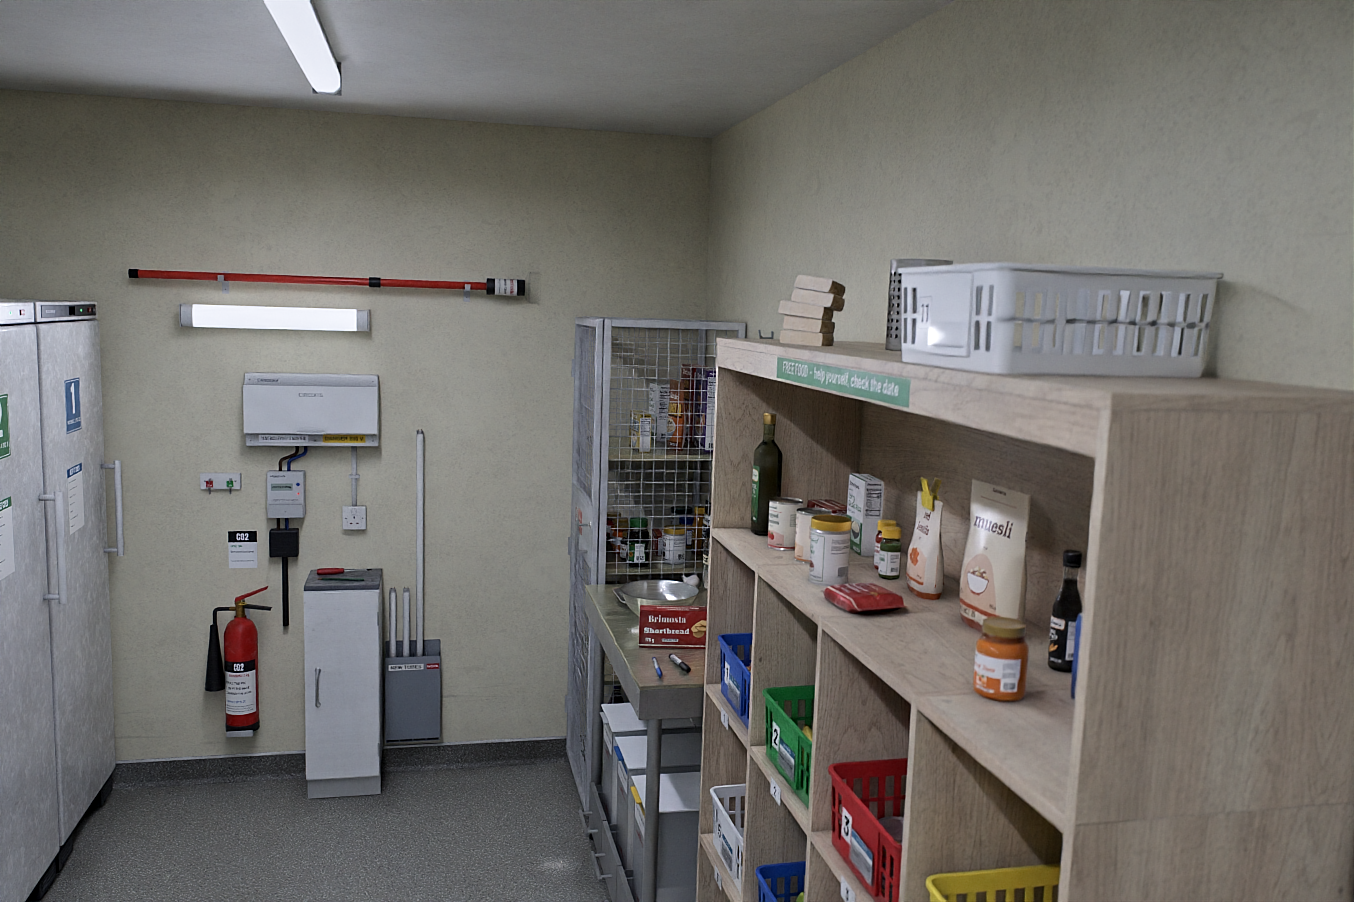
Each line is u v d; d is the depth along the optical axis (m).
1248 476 1.149
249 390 3.828
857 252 2.761
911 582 2.100
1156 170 1.624
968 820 1.582
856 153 2.770
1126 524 1.124
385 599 4.159
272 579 4.056
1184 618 1.156
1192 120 1.548
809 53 2.758
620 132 4.112
